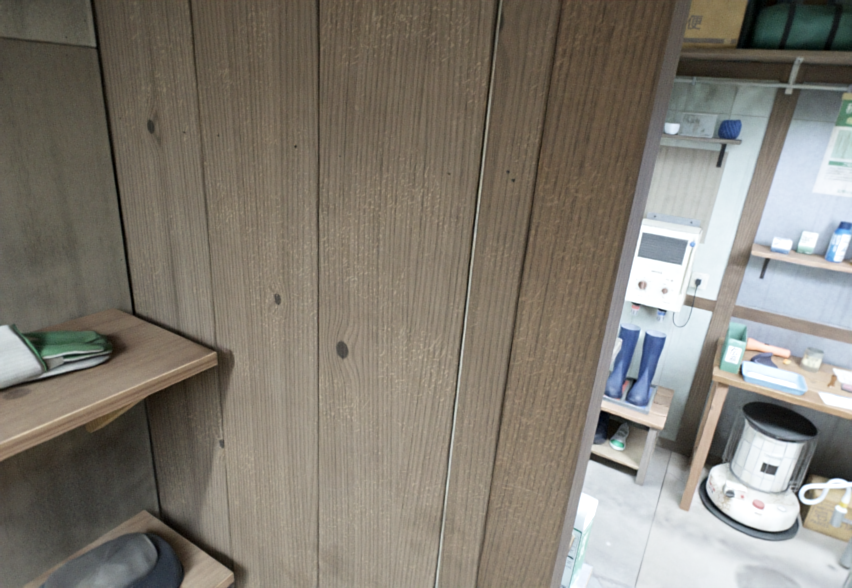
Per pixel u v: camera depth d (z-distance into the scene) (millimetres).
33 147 680
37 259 716
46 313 742
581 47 405
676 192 2750
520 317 495
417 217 527
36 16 649
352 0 499
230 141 636
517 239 479
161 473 960
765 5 2444
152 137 710
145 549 805
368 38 501
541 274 472
